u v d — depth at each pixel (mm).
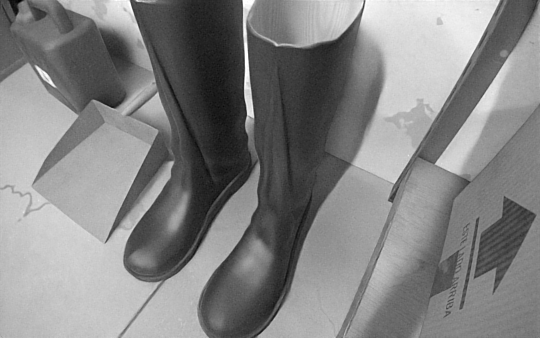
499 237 237
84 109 576
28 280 430
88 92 586
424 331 296
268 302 384
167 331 397
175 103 327
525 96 307
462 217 346
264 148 283
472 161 413
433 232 380
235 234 486
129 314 409
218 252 468
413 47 353
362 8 212
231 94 367
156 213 445
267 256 387
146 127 544
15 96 714
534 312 148
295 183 333
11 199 522
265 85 228
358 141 522
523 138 266
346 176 556
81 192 530
